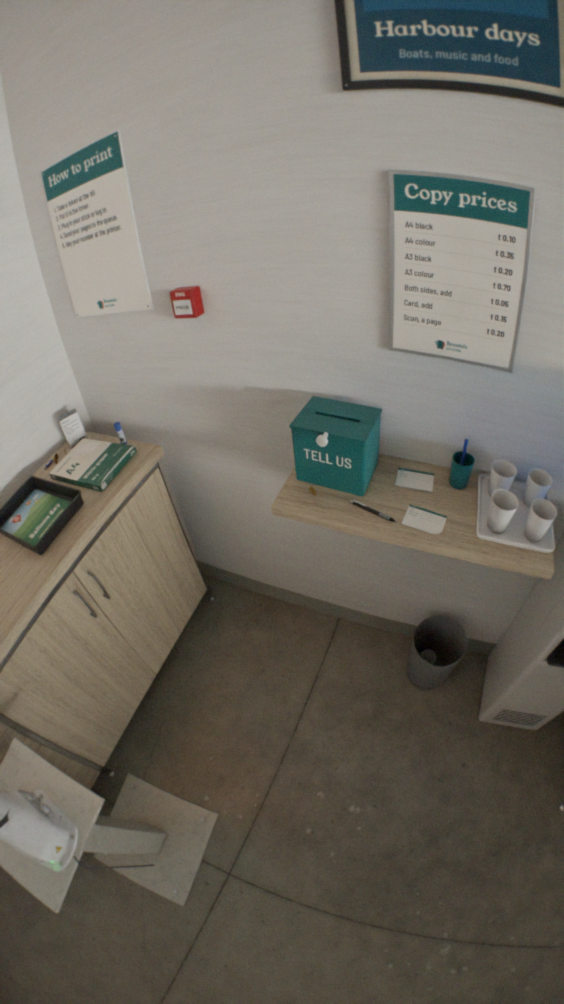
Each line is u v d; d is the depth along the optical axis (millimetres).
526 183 545
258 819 1224
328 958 768
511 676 1175
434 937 776
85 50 532
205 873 1047
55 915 800
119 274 1065
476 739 1366
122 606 1346
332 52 482
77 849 554
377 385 1031
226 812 1247
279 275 921
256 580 1964
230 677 1705
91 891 924
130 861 1049
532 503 855
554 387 814
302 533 1572
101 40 509
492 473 953
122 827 901
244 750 1449
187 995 630
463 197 618
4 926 685
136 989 618
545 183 525
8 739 834
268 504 1536
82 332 1306
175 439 1501
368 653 1742
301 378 1110
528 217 584
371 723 1497
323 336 996
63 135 751
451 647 1570
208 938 833
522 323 756
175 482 1690
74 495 1203
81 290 1158
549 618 983
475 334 814
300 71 532
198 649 1818
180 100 637
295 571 1773
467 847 1033
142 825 1101
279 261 894
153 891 961
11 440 1258
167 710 1588
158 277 1040
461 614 1527
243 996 645
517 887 849
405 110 537
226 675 1714
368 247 792
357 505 1020
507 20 303
